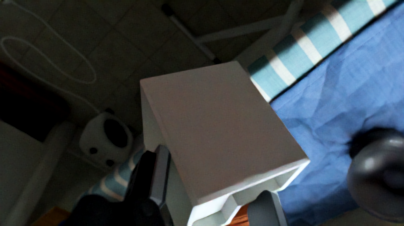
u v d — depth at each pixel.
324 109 0.340
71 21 1.139
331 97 0.329
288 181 0.163
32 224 1.004
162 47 1.226
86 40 1.193
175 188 0.148
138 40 1.201
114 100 1.396
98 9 1.113
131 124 1.500
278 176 0.170
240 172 0.135
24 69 1.270
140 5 1.109
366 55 0.295
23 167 1.161
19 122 1.264
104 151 1.278
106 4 1.102
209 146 0.142
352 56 0.295
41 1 1.086
